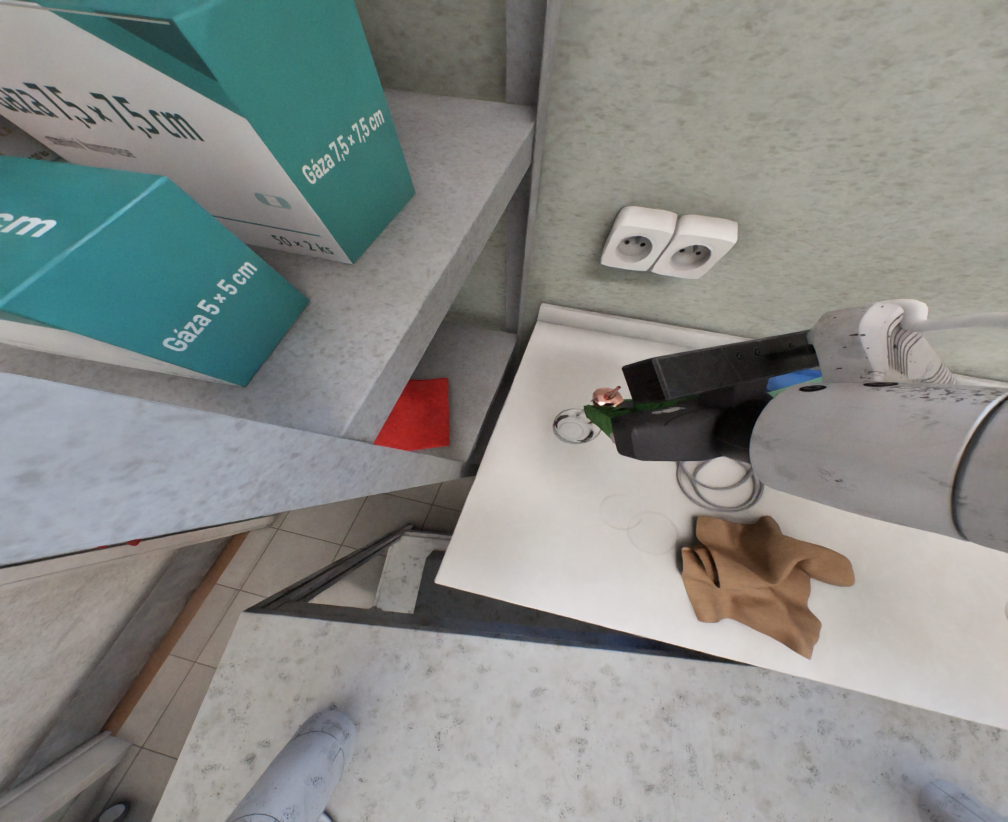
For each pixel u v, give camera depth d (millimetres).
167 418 53
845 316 118
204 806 367
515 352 611
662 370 133
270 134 94
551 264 411
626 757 387
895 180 236
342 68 106
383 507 1222
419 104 216
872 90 192
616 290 434
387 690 413
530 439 450
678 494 418
